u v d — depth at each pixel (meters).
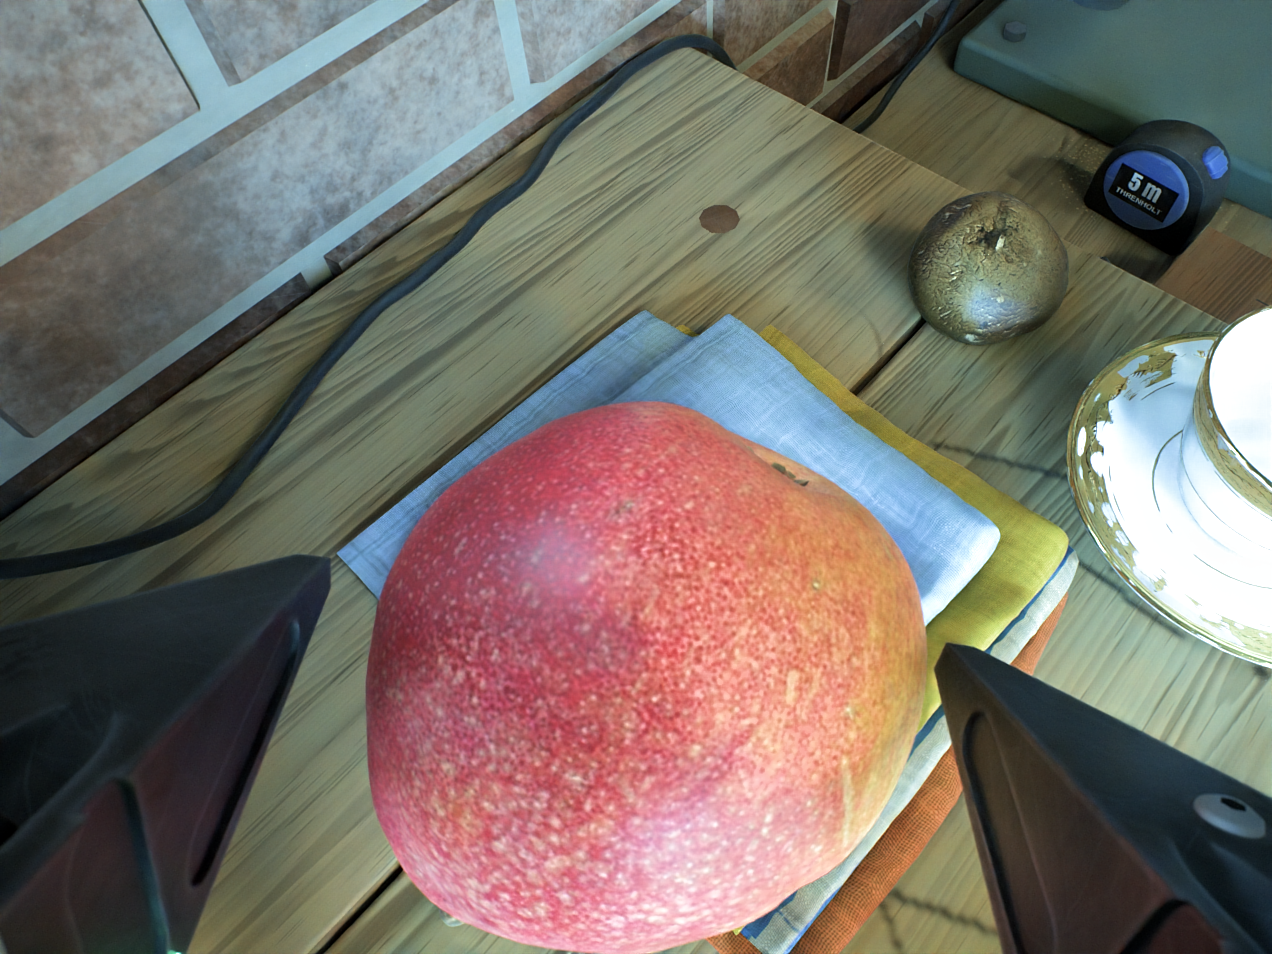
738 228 0.393
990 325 0.335
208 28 0.298
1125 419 0.316
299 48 0.331
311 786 0.281
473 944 0.257
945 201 0.396
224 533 0.328
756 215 0.397
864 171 0.408
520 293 0.380
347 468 0.340
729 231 0.393
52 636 0.084
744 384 0.330
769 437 0.317
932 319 0.342
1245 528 0.269
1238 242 0.533
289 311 0.387
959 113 0.661
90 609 0.090
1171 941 0.074
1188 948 0.072
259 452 0.340
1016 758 0.100
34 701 0.073
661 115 0.433
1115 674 0.287
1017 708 0.104
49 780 0.068
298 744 0.288
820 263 0.381
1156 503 0.304
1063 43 0.648
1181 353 0.325
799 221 0.394
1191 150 0.536
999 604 0.278
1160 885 0.075
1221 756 0.273
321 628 0.308
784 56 0.569
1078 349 0.352
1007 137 0.646
